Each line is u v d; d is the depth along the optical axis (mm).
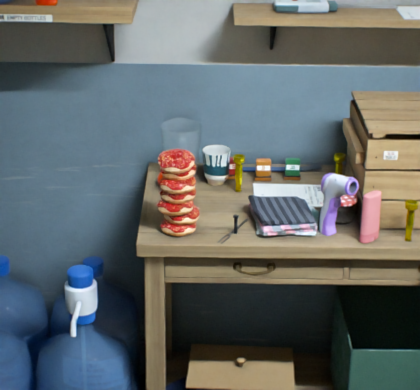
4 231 3008
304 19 2558
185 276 2466
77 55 2782
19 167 2921
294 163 2772
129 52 2778
